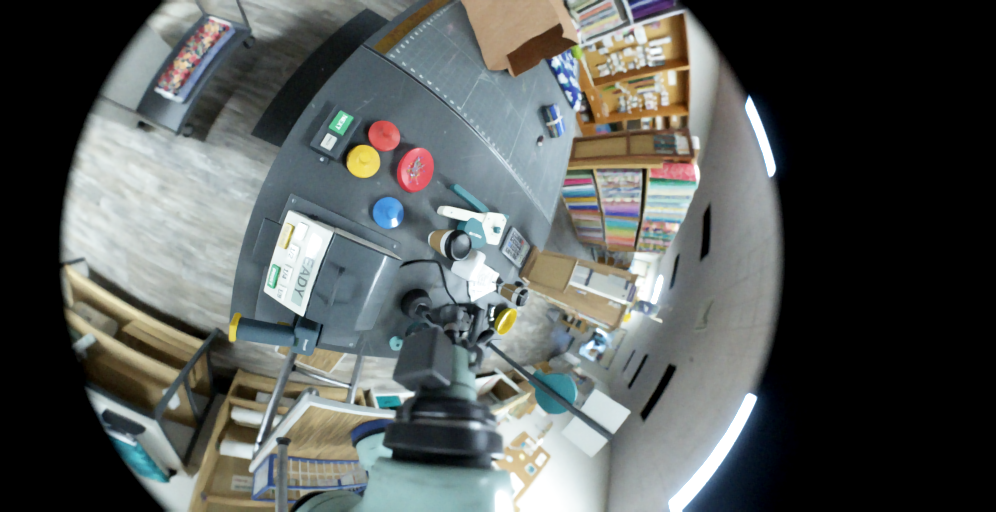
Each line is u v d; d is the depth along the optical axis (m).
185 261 0.631
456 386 0.088
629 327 4.829
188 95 0.318
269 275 0.221
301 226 0.221
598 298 1.365
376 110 0.291
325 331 0.349
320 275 0.233
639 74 0.851
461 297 0.520
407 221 0.384
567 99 0.610
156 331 0.414
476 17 0.263
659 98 0.935
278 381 0.573
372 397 1.499
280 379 0.583
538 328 3.290
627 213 1.661
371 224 0.350
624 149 1.110
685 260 1.793
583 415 0.288
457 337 0.140
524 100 0.462
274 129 0.758
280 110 0.734
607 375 4.795
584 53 1.272
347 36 0.716
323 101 0.241
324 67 0.753
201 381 0.617
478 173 0.441
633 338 4.495
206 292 0.743
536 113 0.505
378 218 0.340
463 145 0.400
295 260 0.228
